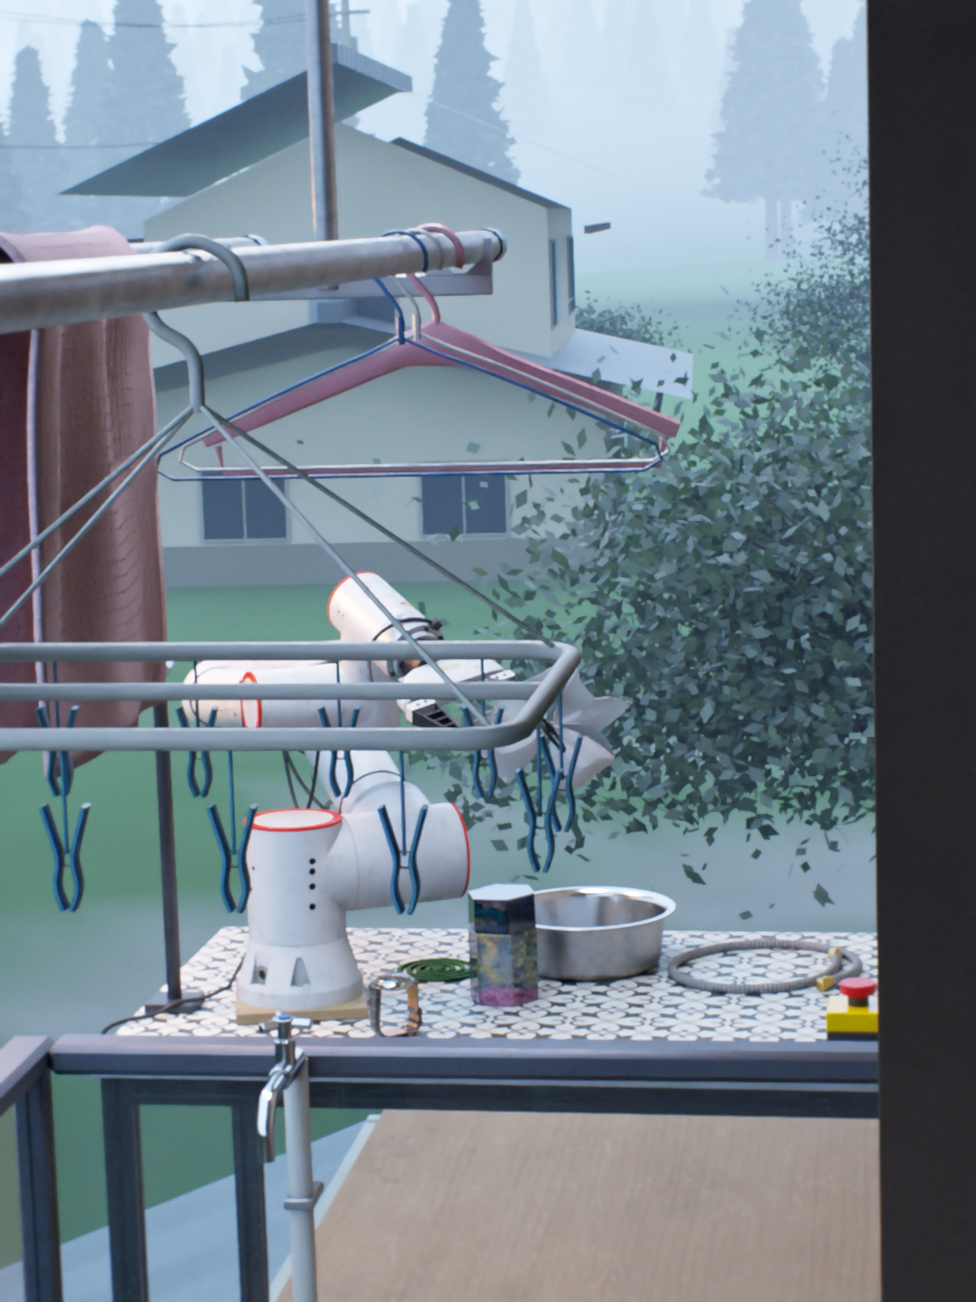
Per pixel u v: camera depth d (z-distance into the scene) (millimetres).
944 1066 1875
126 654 1785
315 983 3360
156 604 2319
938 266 1798
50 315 1297
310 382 2371
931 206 1793
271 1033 3316
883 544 1829
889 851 1858
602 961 3481
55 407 2027
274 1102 2862
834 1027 3138
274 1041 2945
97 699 1644
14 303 1235
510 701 3163
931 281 1800
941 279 1799
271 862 3352
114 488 2203
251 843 3369
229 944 3731
